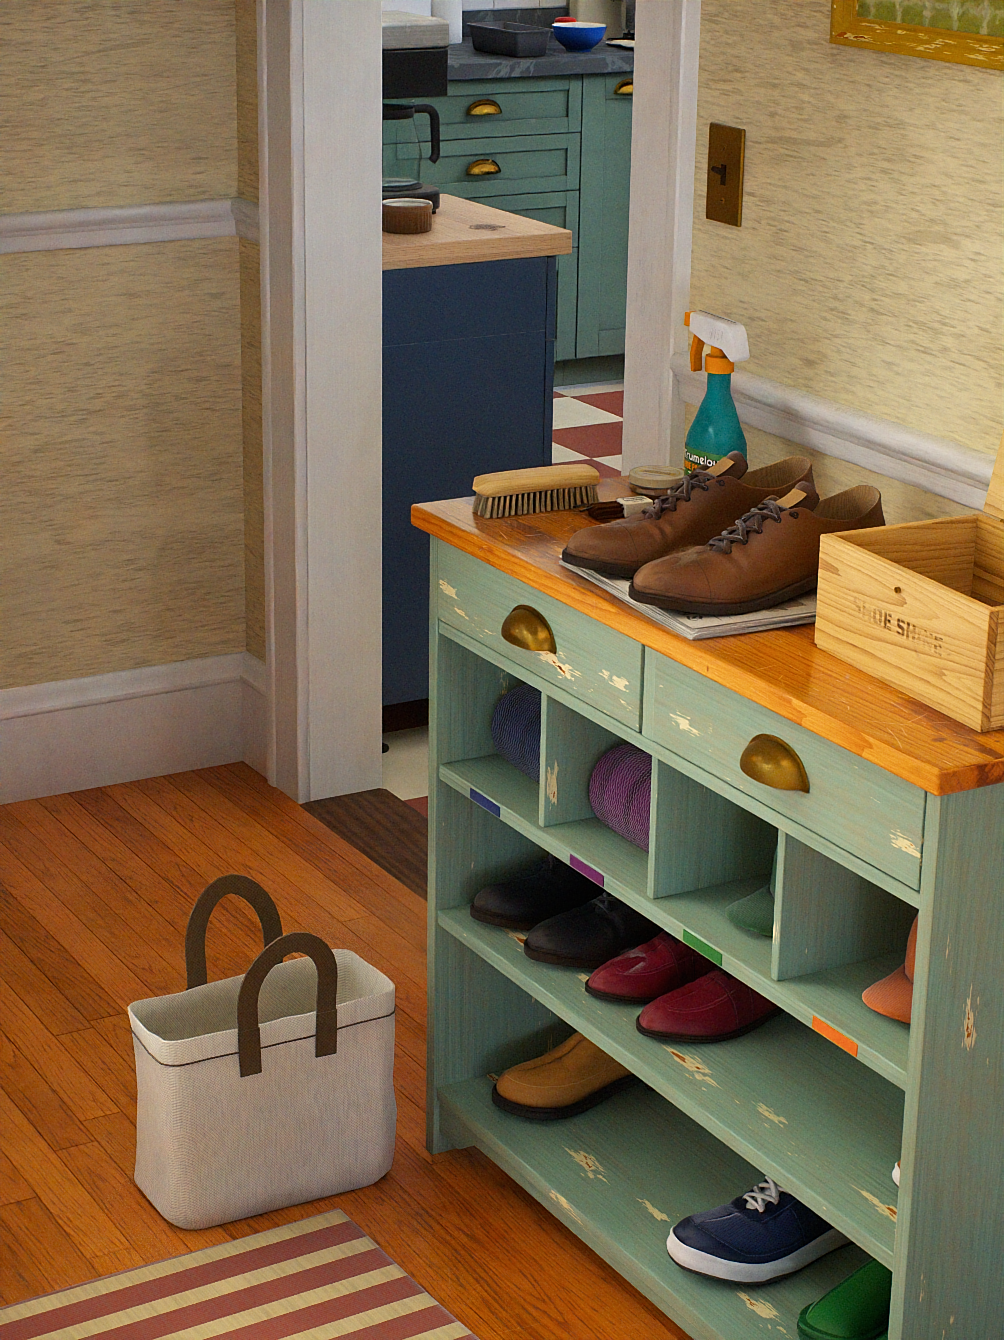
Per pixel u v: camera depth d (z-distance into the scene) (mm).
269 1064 3129
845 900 2630
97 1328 2949
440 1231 3166
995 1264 2538
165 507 4437
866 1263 2814
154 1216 3188
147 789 4501
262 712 4526
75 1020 3678
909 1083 2428
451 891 3233
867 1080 2829
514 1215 3203
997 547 2615
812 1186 2616
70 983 3788
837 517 2789
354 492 4321
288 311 4194
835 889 2619
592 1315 2999
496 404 4555
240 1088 3114
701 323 3022
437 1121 3326
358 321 4233
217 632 4555
